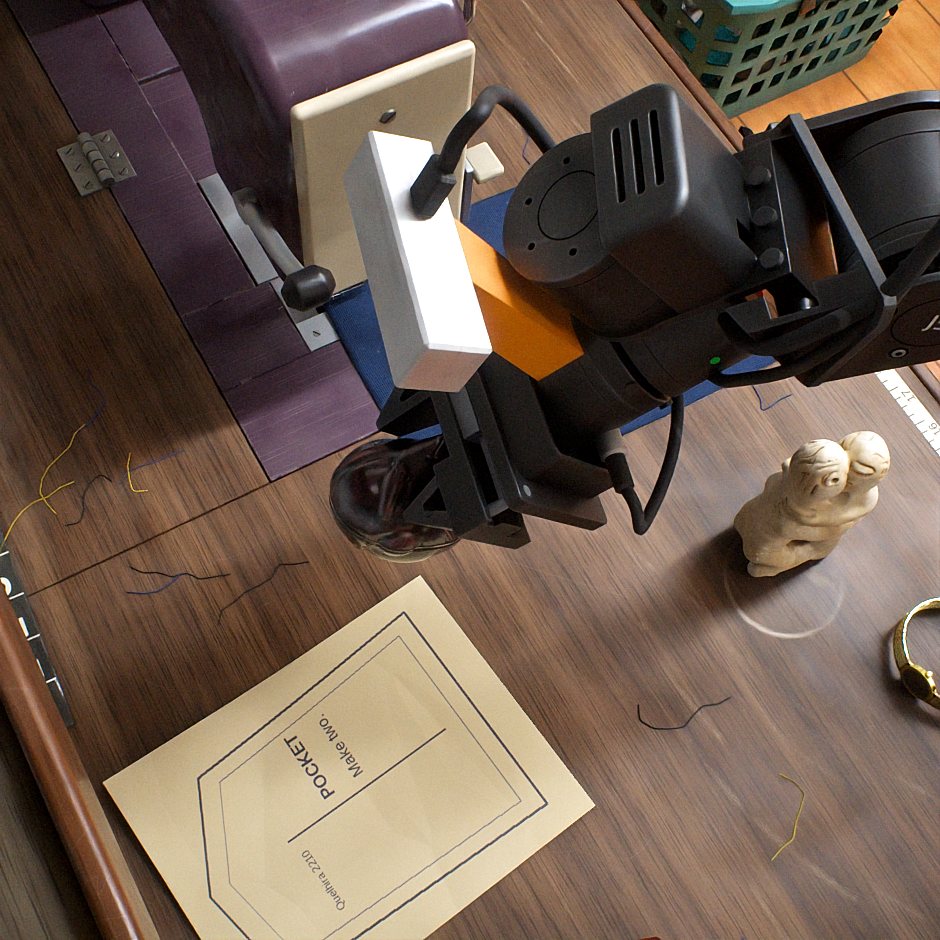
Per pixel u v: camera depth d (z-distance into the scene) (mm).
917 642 675
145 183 771
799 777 640
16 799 293
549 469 480
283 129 520
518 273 454
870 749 649
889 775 643
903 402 739
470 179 628
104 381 711
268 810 615
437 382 402
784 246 418
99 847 279
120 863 293
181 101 806
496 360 493
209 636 652
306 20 515
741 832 626
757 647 668
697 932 605
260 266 751
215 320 733
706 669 661
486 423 486
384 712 640
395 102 527
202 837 605
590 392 480
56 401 704
